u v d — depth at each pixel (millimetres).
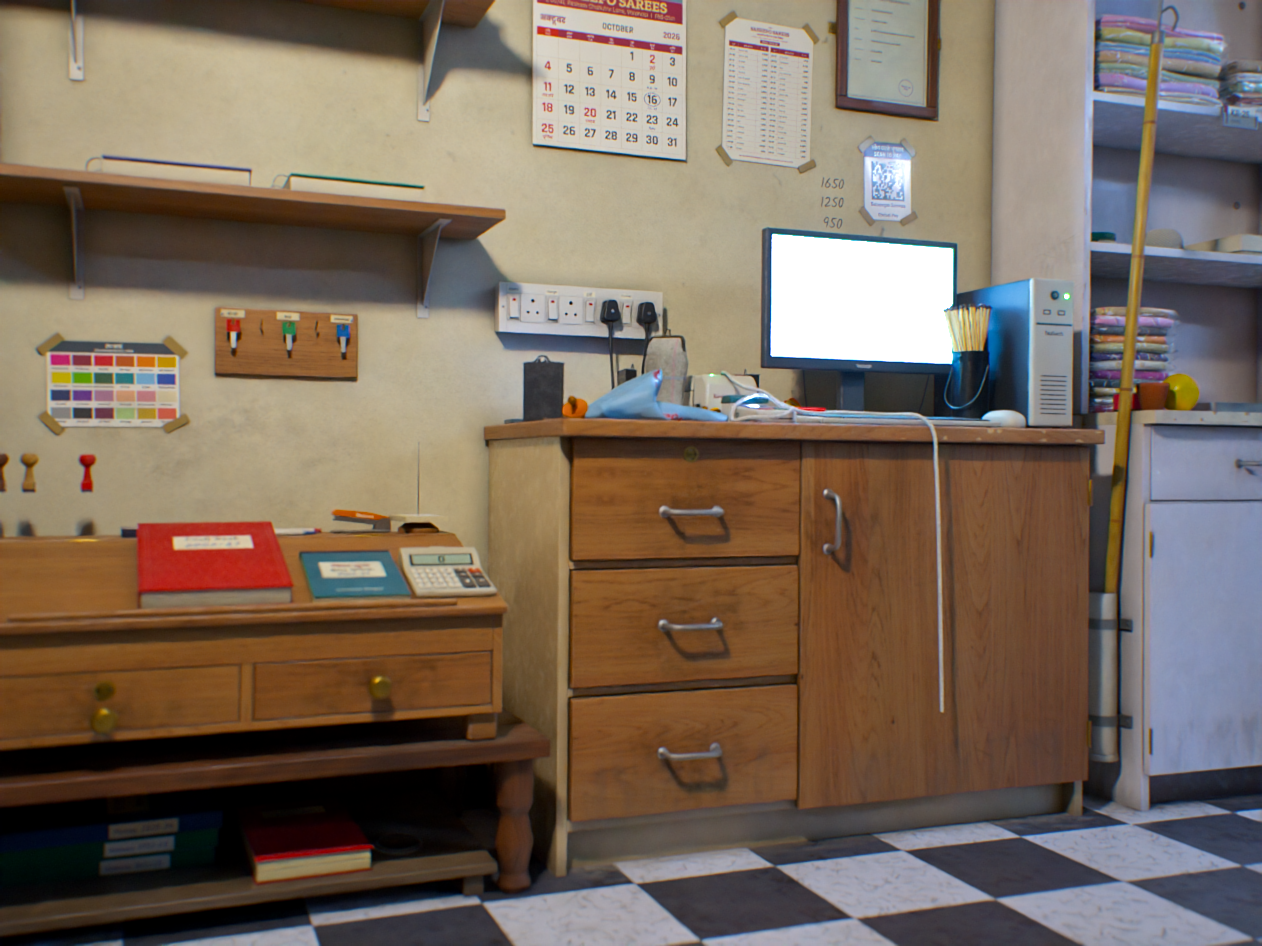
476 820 2322
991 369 2486
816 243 2416
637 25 2536
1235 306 3128
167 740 1907
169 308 2218
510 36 2446
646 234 2554
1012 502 2314
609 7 2514
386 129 2358
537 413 2207
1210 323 3099
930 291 2513
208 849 1908
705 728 2088
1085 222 2591
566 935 1764
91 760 1781
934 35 2789
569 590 2038
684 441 2071
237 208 2143
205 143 2240
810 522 2158
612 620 2025
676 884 1978
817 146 2700
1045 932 1798
